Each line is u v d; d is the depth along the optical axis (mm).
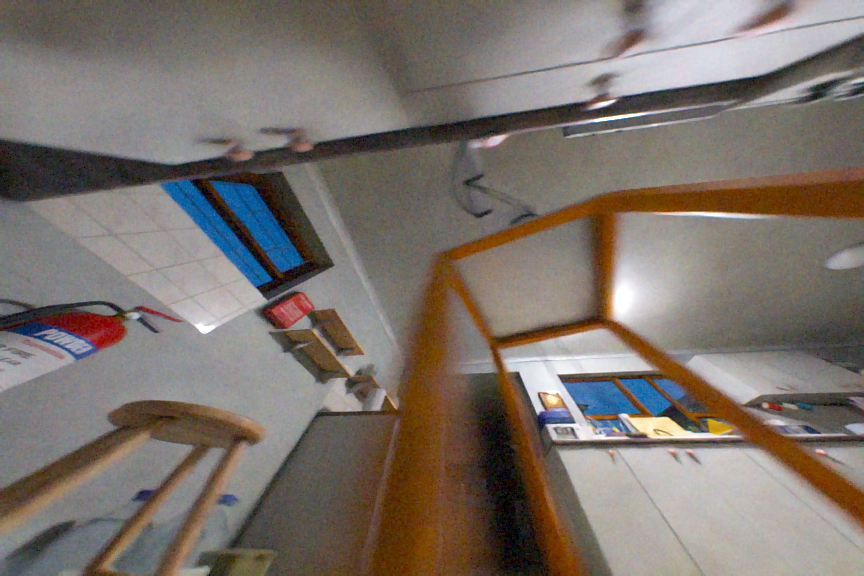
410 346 170
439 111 344
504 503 4896
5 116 235
